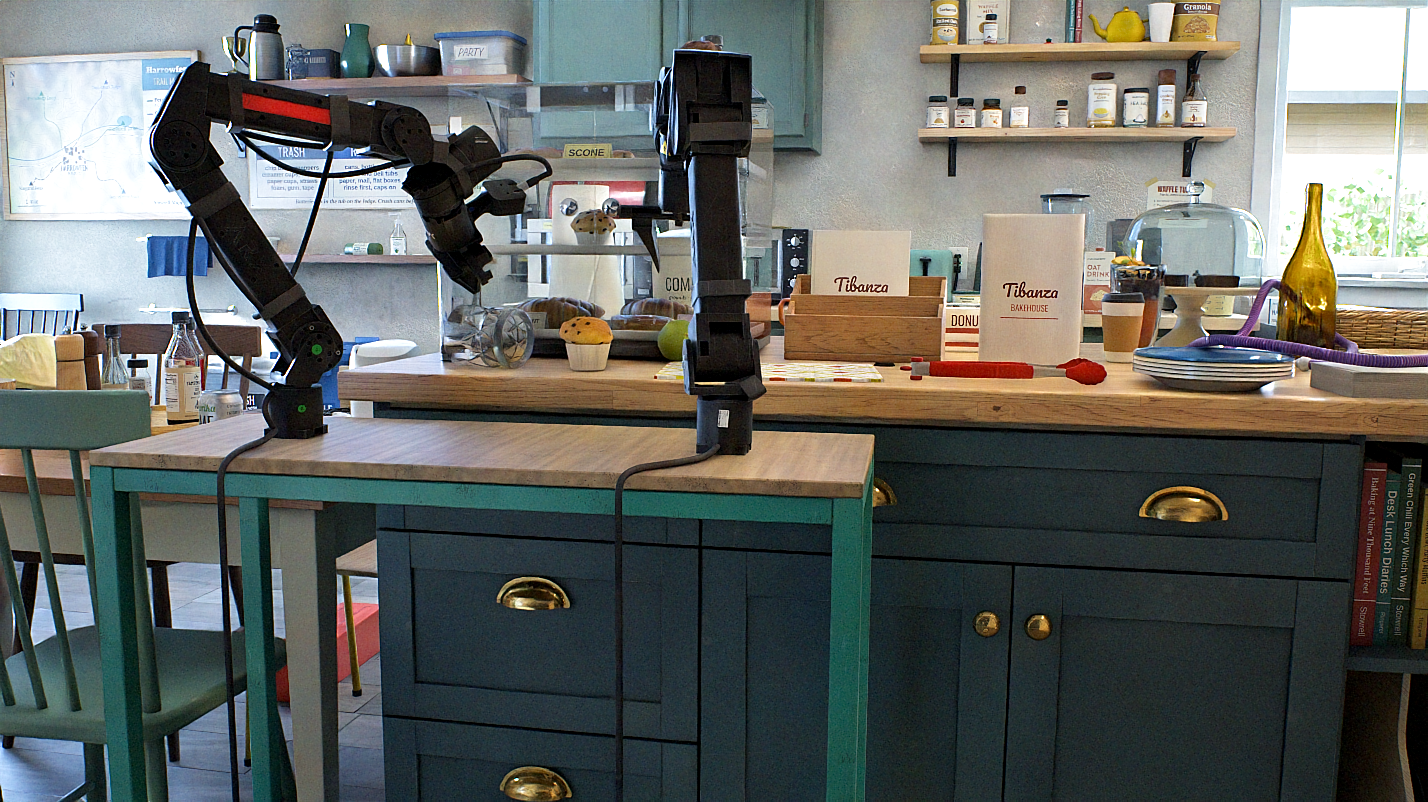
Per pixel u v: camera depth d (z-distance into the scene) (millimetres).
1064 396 1431
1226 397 1398
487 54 4305
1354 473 1398
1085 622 1485
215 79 1276
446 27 4561
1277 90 4043
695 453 1286
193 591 3777
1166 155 4135
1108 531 1467
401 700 1665
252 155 4763
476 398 1570
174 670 1777
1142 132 3949
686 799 1603
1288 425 1387
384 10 4599
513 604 1589
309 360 1350
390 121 1380
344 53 4448
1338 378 1441
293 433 1358
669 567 1569
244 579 1565
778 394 1495
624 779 1625
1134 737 1490
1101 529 1468
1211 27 3964
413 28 4586
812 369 1644
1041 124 4201
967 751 1524
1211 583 1444
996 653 1502
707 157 1330
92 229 4947
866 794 1564
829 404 1485
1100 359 1905
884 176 4323
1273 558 1427
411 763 1674
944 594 1506
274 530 1772
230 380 4491
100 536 1270
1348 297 4065
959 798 1533
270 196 4769
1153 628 1470
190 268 1261
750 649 1570
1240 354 1560
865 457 1270
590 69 4156
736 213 1323
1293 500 1422
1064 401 1431
